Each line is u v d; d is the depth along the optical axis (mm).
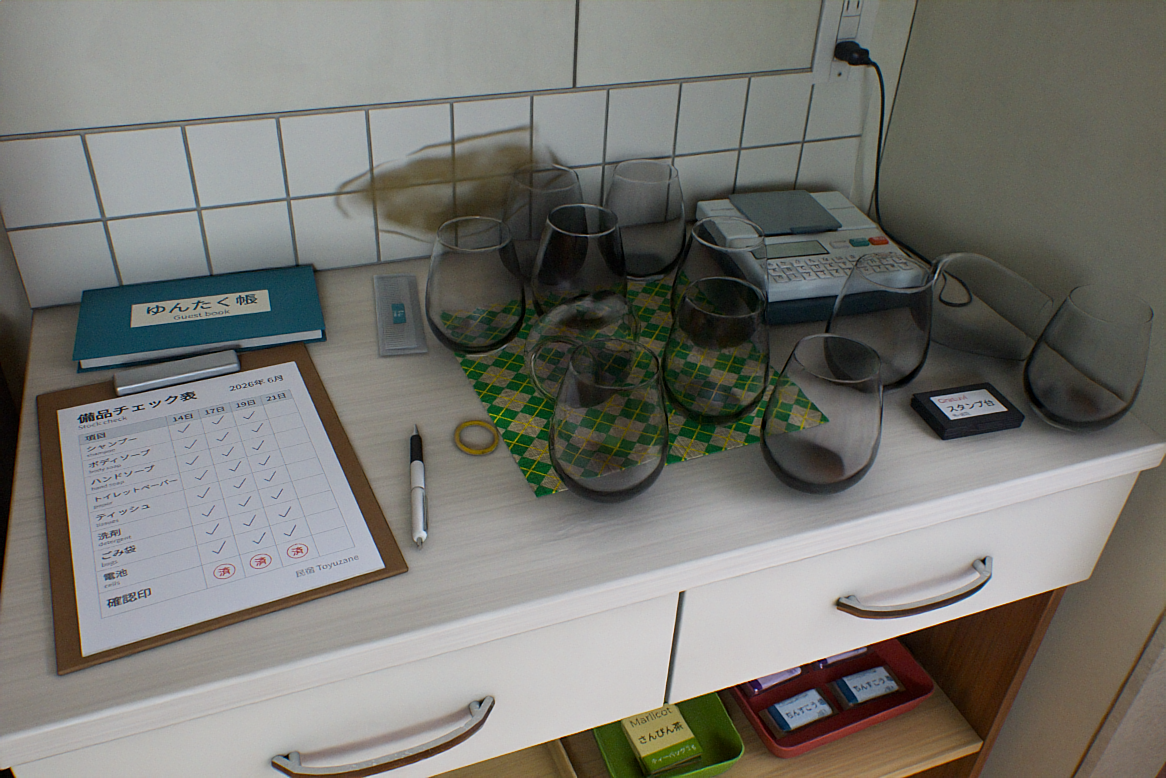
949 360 937
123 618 637
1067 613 1052
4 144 848
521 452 796
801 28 1072
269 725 660
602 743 1098
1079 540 909
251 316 915
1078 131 932
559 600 676
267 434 795
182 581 665
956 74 1067
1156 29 840
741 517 748
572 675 748
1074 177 946
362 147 962
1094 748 1044
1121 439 848
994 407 854
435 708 712
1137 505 943
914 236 1177
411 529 722
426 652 657
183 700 603
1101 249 931
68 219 901
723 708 1106
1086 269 951
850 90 1128
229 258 976
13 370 971
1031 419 866
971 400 861
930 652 1193
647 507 752
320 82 923
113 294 936
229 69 888
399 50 932
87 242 919
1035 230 1002
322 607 659
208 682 607
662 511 749
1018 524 856
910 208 1175
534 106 1002
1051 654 1085
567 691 757
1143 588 954
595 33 992
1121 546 970
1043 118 968
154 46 856
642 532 730
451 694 710
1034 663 1112
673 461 795
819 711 1128
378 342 919
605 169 1072
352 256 1022
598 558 706
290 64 904
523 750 1086
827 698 1151
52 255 914
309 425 806
